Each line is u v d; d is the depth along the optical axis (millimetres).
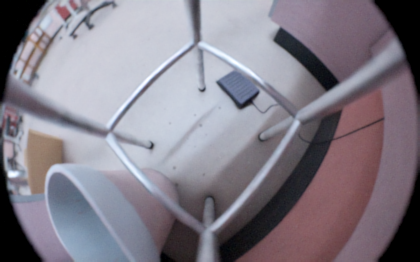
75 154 341
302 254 110
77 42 477
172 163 344
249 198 137
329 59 280
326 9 141
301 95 384
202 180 338
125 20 471
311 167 269
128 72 395
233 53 407
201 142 355
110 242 157
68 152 340
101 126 132
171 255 291
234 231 311
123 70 398
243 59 403
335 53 241
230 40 419
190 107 371
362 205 75
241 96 343
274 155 148
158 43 418
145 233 103
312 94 386
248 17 456
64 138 350
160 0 503
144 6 495
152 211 158
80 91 388
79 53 443
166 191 255
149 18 459
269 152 351
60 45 529
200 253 84
